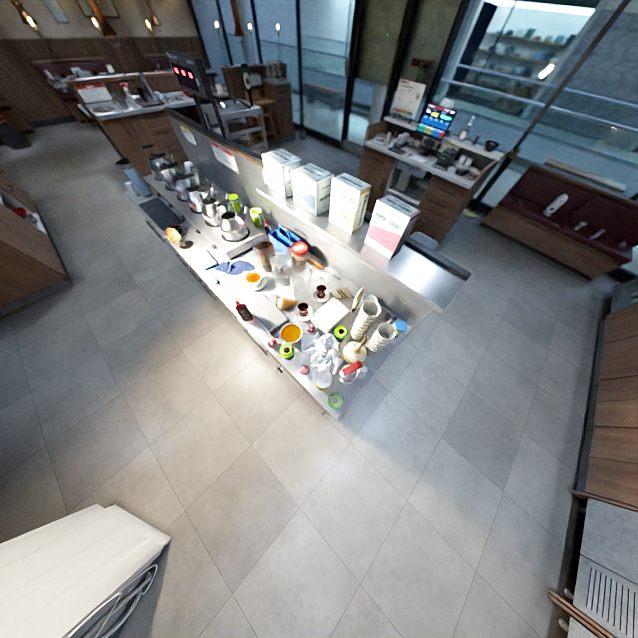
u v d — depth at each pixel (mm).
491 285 2443
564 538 1250
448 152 1961
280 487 1314
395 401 1656
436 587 1109
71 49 3904
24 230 1918
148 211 1357
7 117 3707
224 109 1410
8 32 3378
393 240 604
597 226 2447
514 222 2804
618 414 1460
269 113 3742
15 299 1794
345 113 3837
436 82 2732
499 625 1042
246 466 1361
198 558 1111
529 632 1033
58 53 3833
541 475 1431
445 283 627
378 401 1648
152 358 1704
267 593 1060
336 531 1216
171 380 1621
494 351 1960
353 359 793
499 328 2110
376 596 1079
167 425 1453
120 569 873
